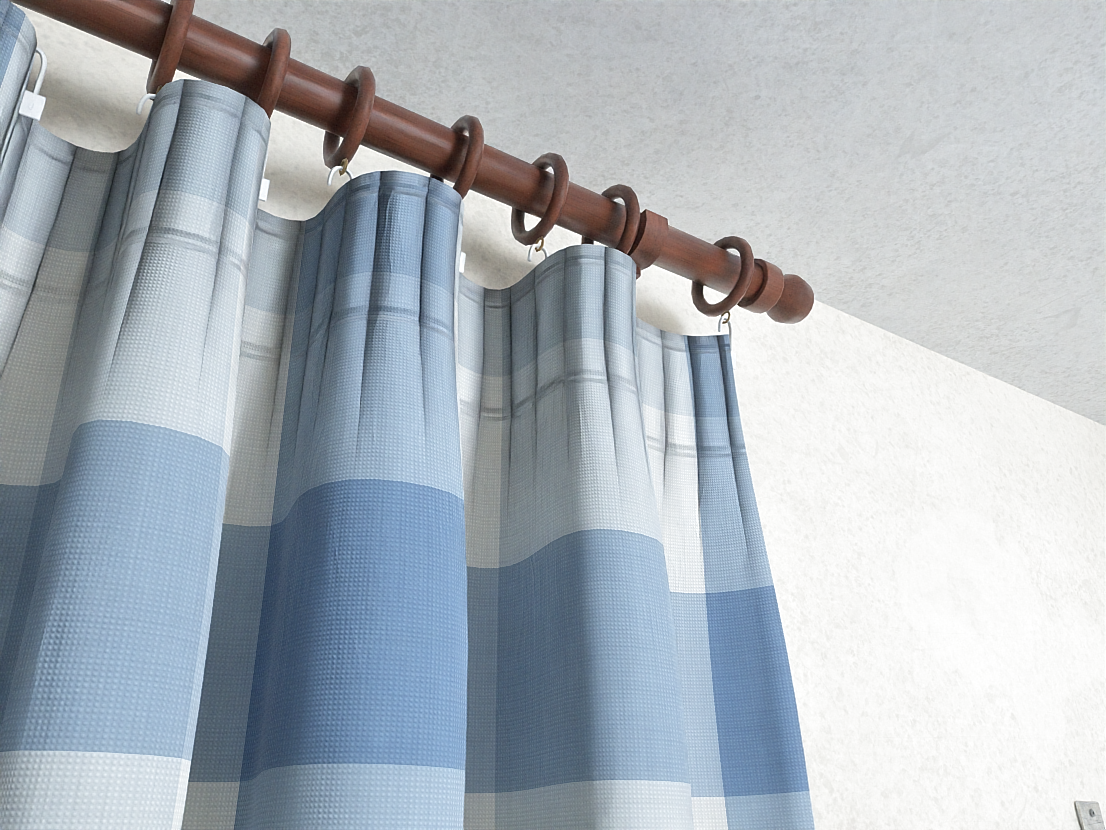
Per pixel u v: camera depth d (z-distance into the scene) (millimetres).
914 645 769
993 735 783
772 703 517
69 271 419
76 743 281
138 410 334
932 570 825
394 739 339
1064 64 634
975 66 633
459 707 362
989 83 647
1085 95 659
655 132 683
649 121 673
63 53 534
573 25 596
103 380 340
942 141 698
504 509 507
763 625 535
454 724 356
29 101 406
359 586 362
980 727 777
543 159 564
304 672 352
